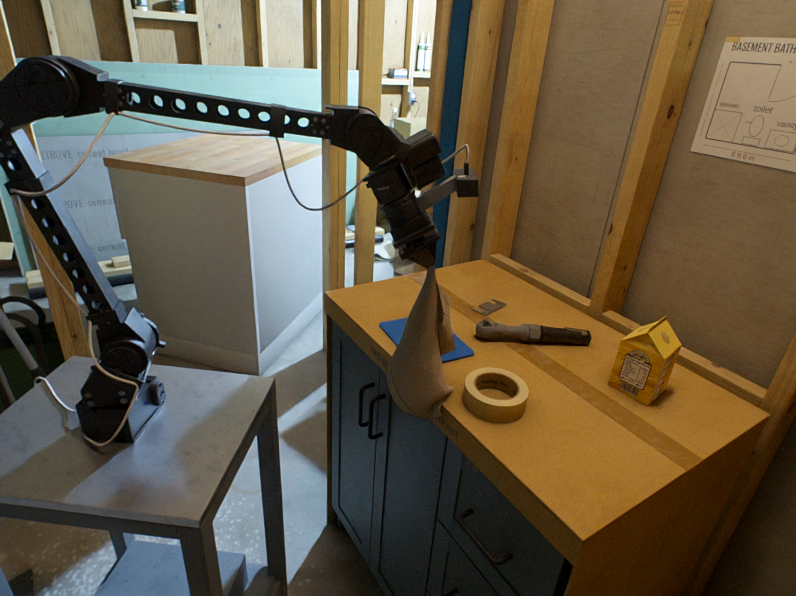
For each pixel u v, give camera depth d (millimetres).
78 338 1808
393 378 882
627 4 1109
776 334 985
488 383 926
